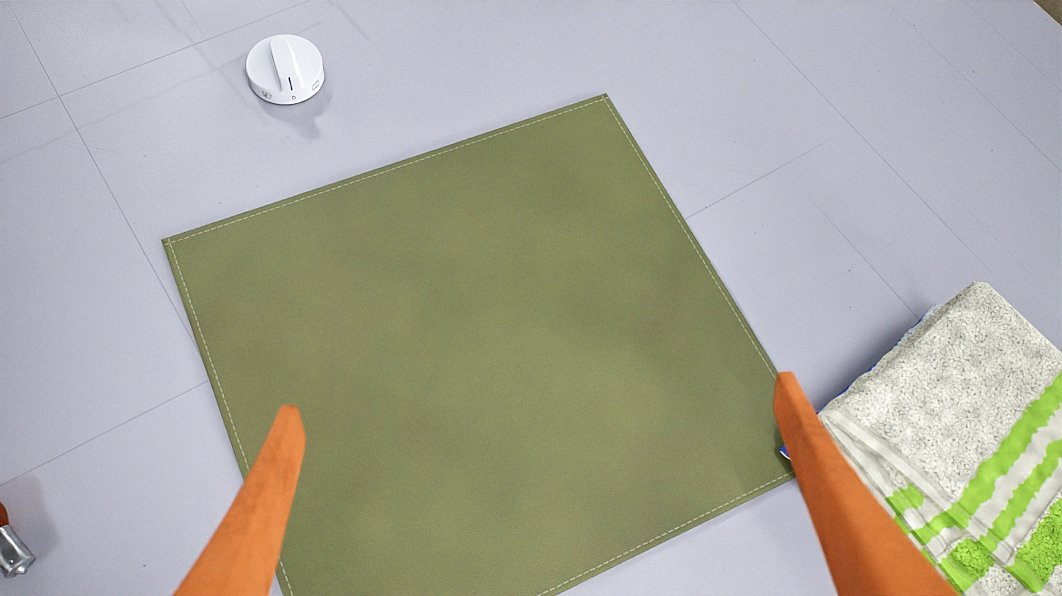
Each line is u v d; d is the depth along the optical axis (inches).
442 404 20.08
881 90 25.54
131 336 20.22
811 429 6.97
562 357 20.85
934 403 19.24
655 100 24.62
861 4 26.98
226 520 6.49
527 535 18.96
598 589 18.71
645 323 21.44
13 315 20.18
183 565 18.16
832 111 25.03
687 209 23.13
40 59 23.34
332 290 21.07
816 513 6.76
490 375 20.49
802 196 23.64
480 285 21.49
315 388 19.97
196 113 23.04
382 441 19.57
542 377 20.58
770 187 23.68
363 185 22.43
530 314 21.27
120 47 23.74
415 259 21.64
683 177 23.56
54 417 19.25
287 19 24.69
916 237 23.40
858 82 25.59
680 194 23.31
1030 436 19.10
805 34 26.23
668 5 26.24
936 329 19.89
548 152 23.39
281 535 7.08
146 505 18.62
